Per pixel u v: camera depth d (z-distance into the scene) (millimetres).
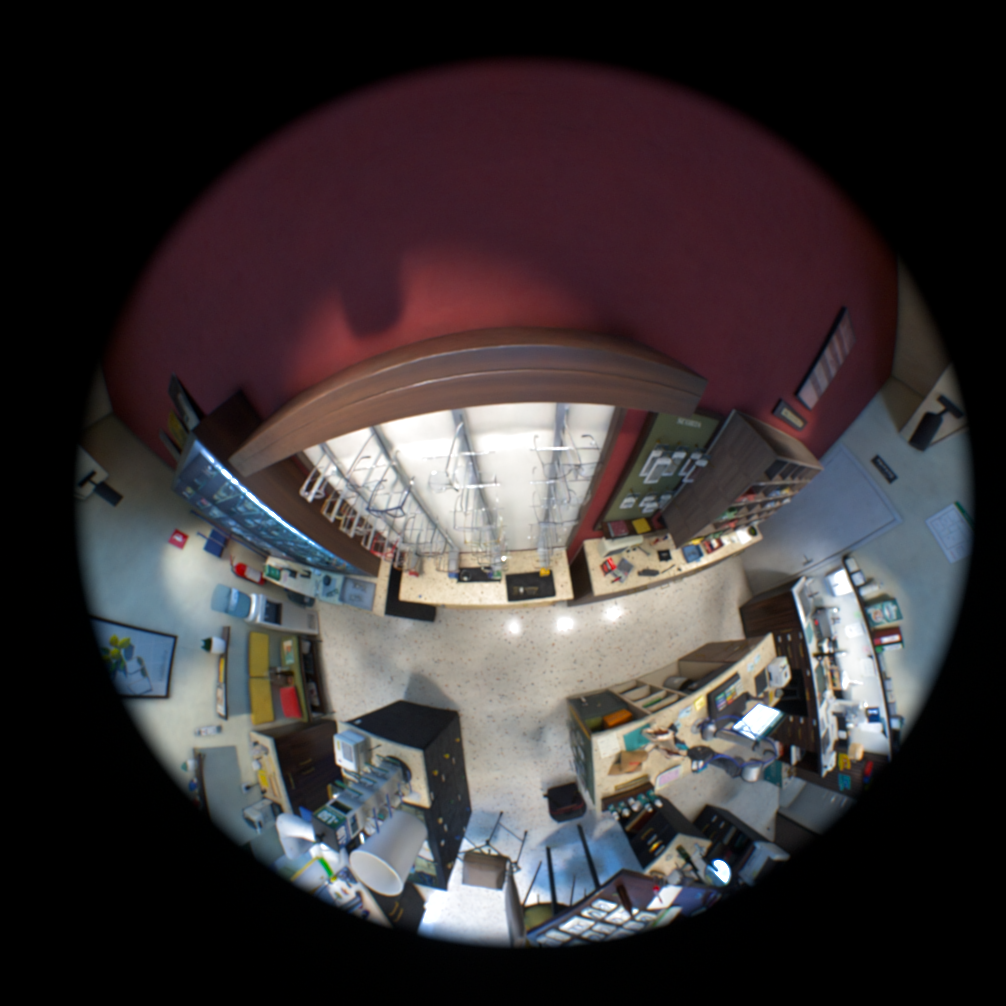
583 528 1054
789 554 979
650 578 1014
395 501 711
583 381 202
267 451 177
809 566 665
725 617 1393
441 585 1091
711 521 601
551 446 563
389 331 259
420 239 117
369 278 148
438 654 1430
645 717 523
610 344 205
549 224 121
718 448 533
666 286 189
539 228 129
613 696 978
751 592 1476
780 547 1132
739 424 407
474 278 209
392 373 166
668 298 211
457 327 291
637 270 177
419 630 1556
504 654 1476
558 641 1546
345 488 541
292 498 449
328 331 199
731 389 362
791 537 978
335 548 685
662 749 336
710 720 362
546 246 160
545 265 195
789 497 623
